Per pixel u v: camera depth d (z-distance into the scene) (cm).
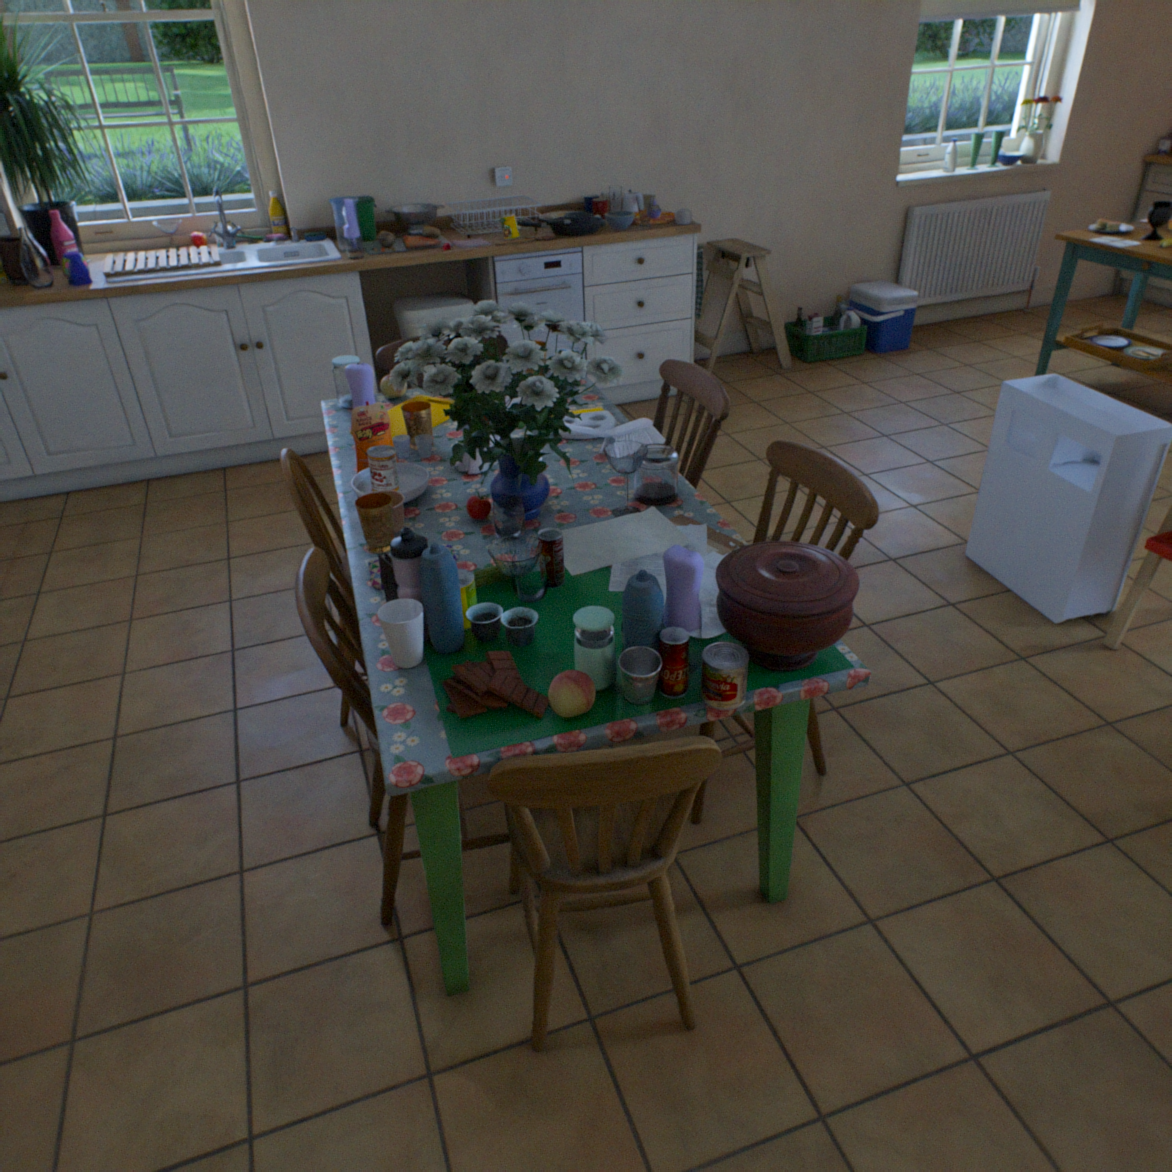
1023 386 319.2
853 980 200.4
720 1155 171.2
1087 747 259.9
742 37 483.6
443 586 169.4
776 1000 197.0
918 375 525.2
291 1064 189.2
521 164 477.6
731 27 479.4
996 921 212.1
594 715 161.1
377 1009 198.7
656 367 495.6
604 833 164.9
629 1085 182.6
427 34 435.9
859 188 547.2
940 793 246.7
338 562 277.9
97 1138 178.5
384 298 487.5
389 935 214.6
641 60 472.6
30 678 306.8
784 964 204.3
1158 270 430.8
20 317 387.4
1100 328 495.2
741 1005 196.3
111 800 256.3
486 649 179.3
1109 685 282.9
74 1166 174.4
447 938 191.3
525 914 198.1
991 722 270.2
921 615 318.8
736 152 512.0
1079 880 221.2
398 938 214.0
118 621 334.7
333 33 423.6
